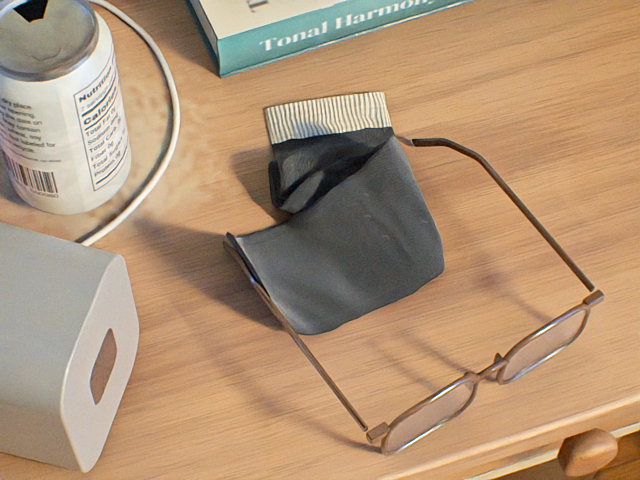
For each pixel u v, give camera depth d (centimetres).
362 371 69.0
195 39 80.2
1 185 74.7
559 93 78.4
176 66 79.2
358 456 66.6
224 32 76.0
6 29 65.1
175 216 73.8
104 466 66.2
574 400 68.2
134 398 68.1
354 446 66.9
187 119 77.2
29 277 60.2
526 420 67.6
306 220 72.2
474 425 67.5
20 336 58.6
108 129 68.7
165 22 80.9
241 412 67.8
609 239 73.2
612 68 79.4
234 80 78.6
